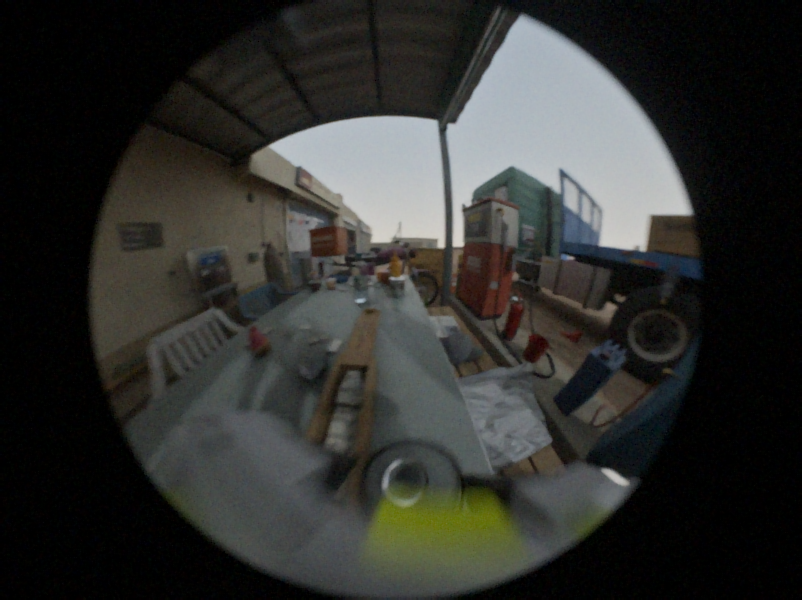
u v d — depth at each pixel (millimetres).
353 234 9788
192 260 503
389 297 650
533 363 739
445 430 132
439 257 2916
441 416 155
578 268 948
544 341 747
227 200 882
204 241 704
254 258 1672
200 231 611
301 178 2072
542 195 1806
